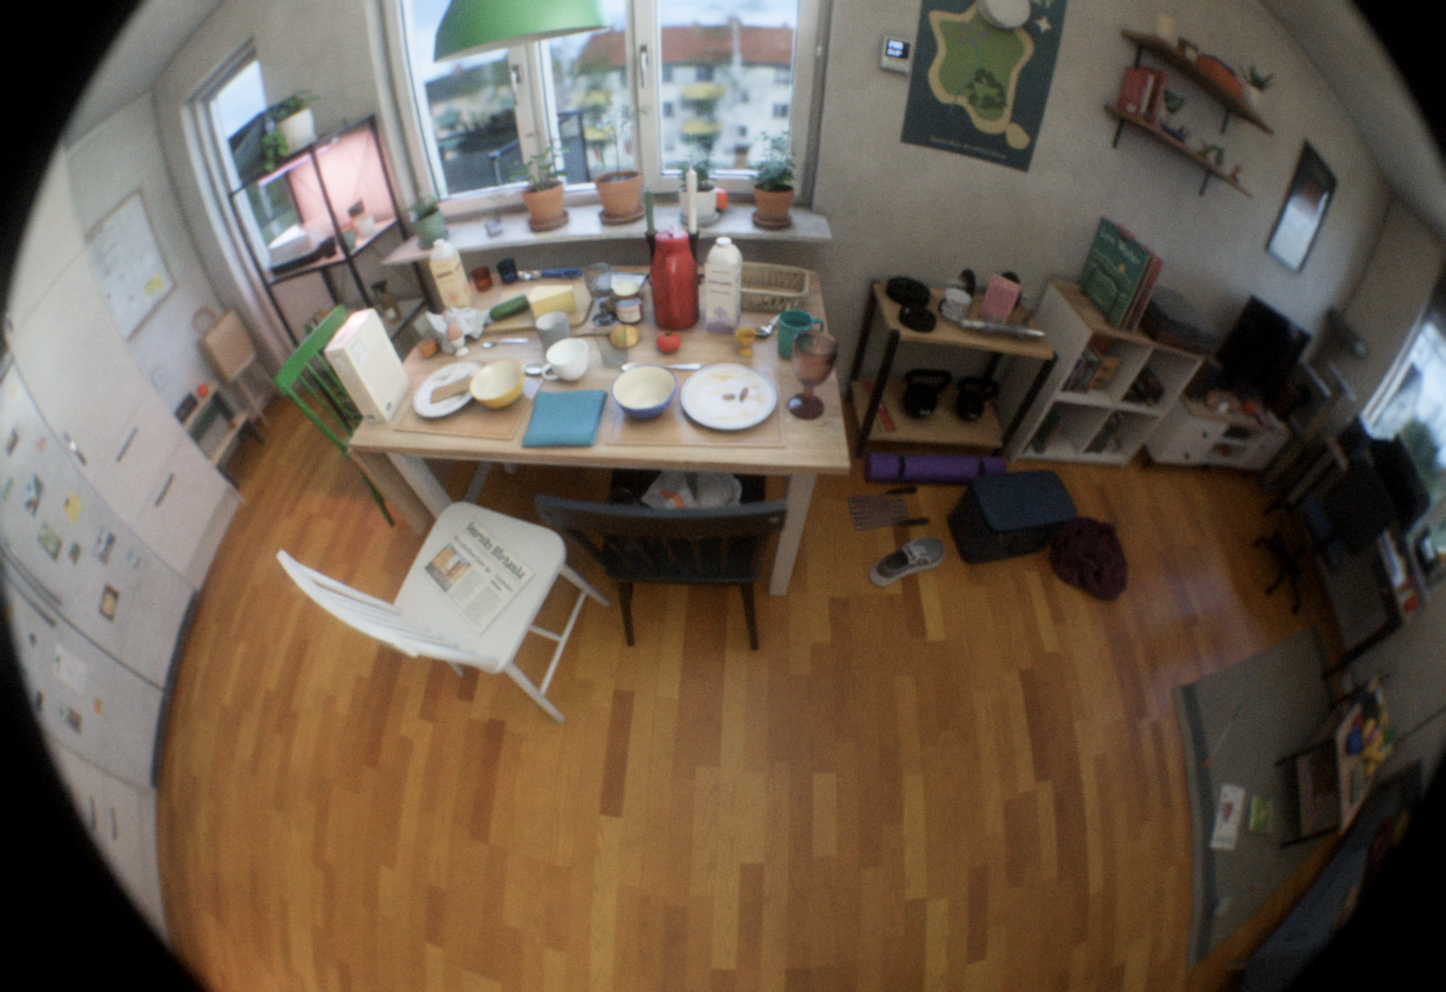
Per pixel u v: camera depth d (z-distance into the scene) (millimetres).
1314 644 1051
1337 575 1150
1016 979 571
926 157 1255
